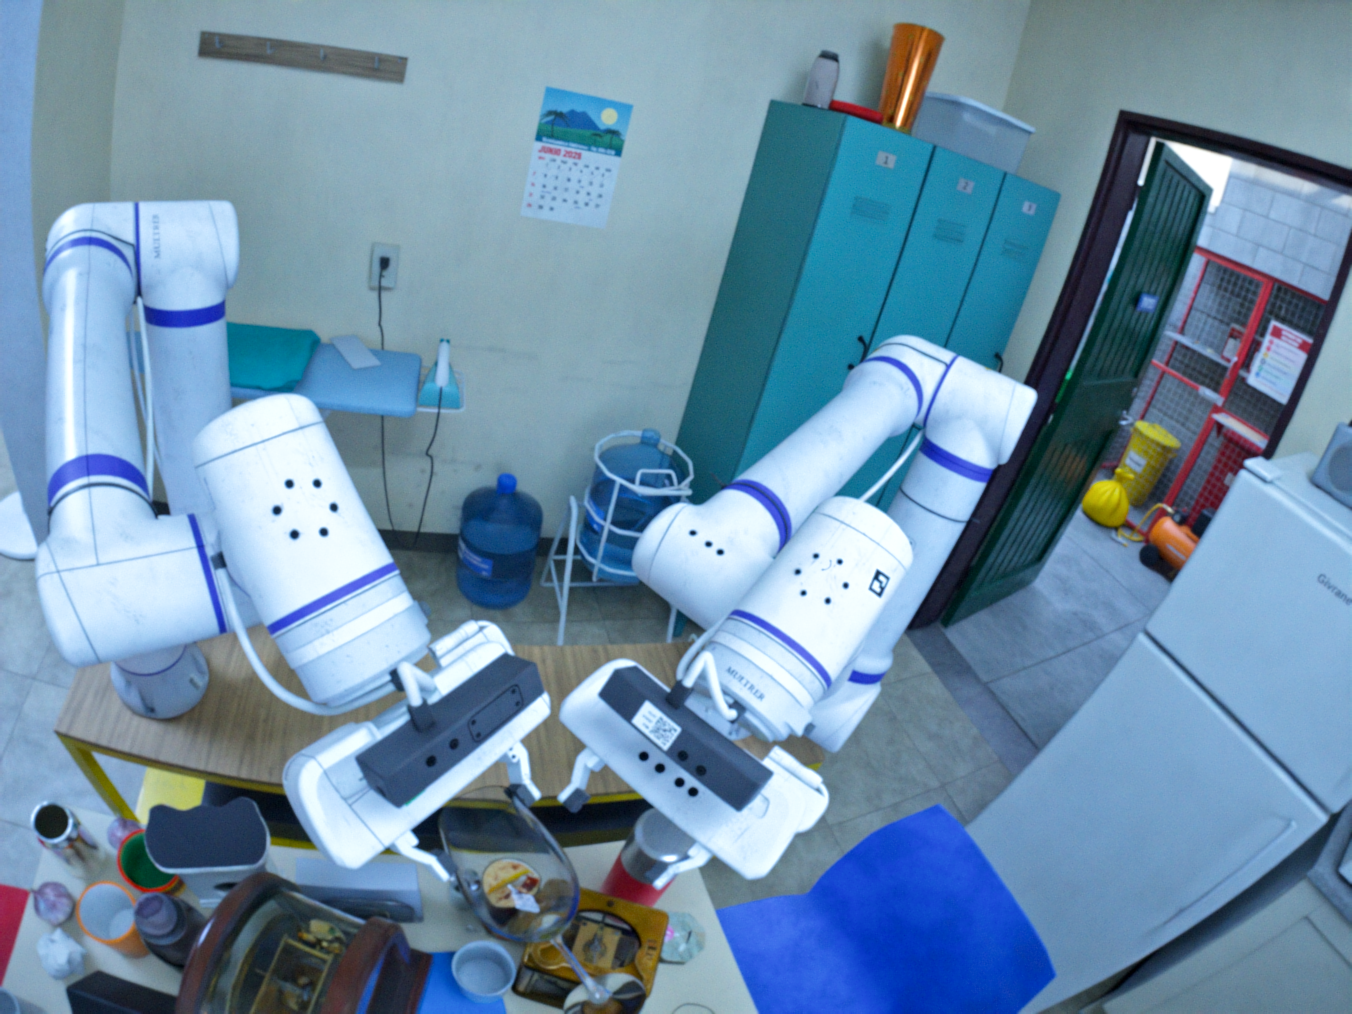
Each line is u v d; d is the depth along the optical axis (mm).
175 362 730
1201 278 3769
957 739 1775
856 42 1906
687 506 658
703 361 2127
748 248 1921
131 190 1402
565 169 1790
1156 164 1732
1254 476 771
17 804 675
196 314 739
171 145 1405
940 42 1650
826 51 1682
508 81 1651
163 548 350
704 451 2031
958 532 938
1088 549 3136
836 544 466
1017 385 915
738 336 1913
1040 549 2606
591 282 1948
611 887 586
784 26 1819
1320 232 2870
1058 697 1994
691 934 577
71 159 1137
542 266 1881
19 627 1099
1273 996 397
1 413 1095
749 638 423
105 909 328
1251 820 546
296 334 1609
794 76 1890
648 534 626
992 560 2302
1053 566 2918
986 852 1035
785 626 423
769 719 386
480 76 1623
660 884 322
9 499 1444
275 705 882
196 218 724
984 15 2002
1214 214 3697
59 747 879
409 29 1516
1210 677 737
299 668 313
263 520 323
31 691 959
